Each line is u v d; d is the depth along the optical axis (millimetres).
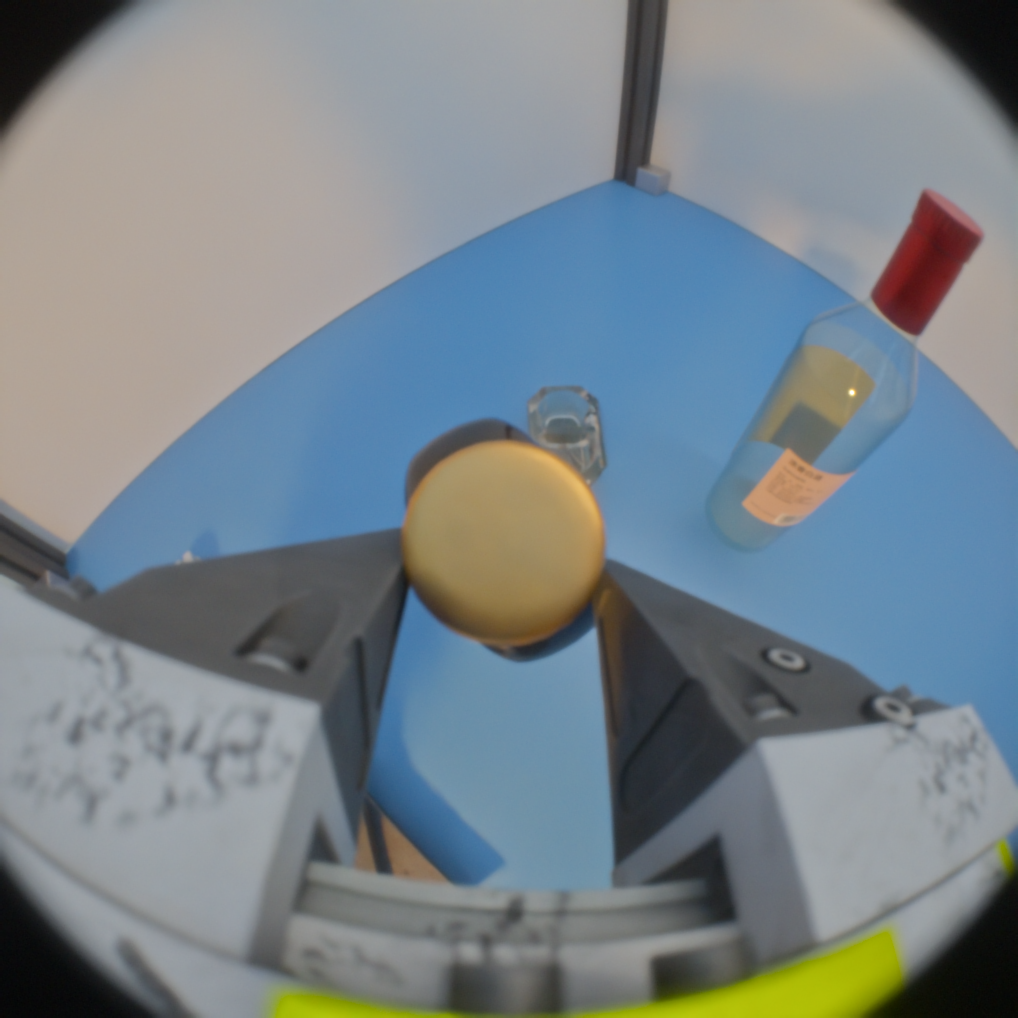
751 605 304
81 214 189
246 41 183
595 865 229
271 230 332
